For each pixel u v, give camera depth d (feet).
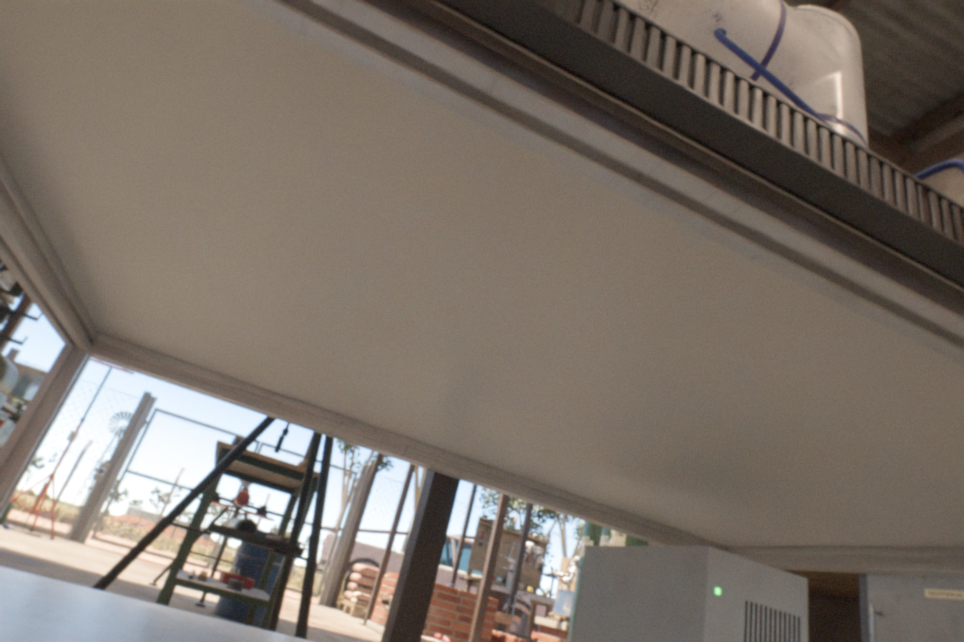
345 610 25.348
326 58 1.565
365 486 29.417
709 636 2.989
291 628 13.421
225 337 3.834
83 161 2.324
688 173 1.395
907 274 1.592
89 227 2.850
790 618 3.205
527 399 3.503
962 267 1.550
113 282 3.435
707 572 3.114
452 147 1.748
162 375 4.509
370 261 2.478
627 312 2.343
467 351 3.078
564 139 1.419
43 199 2.703
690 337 2.398
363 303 2.863
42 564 12.759
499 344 2.905
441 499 5.435
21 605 2.670
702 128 1.357
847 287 1.638
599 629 3.741
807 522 4.417
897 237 1.511
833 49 2.079
